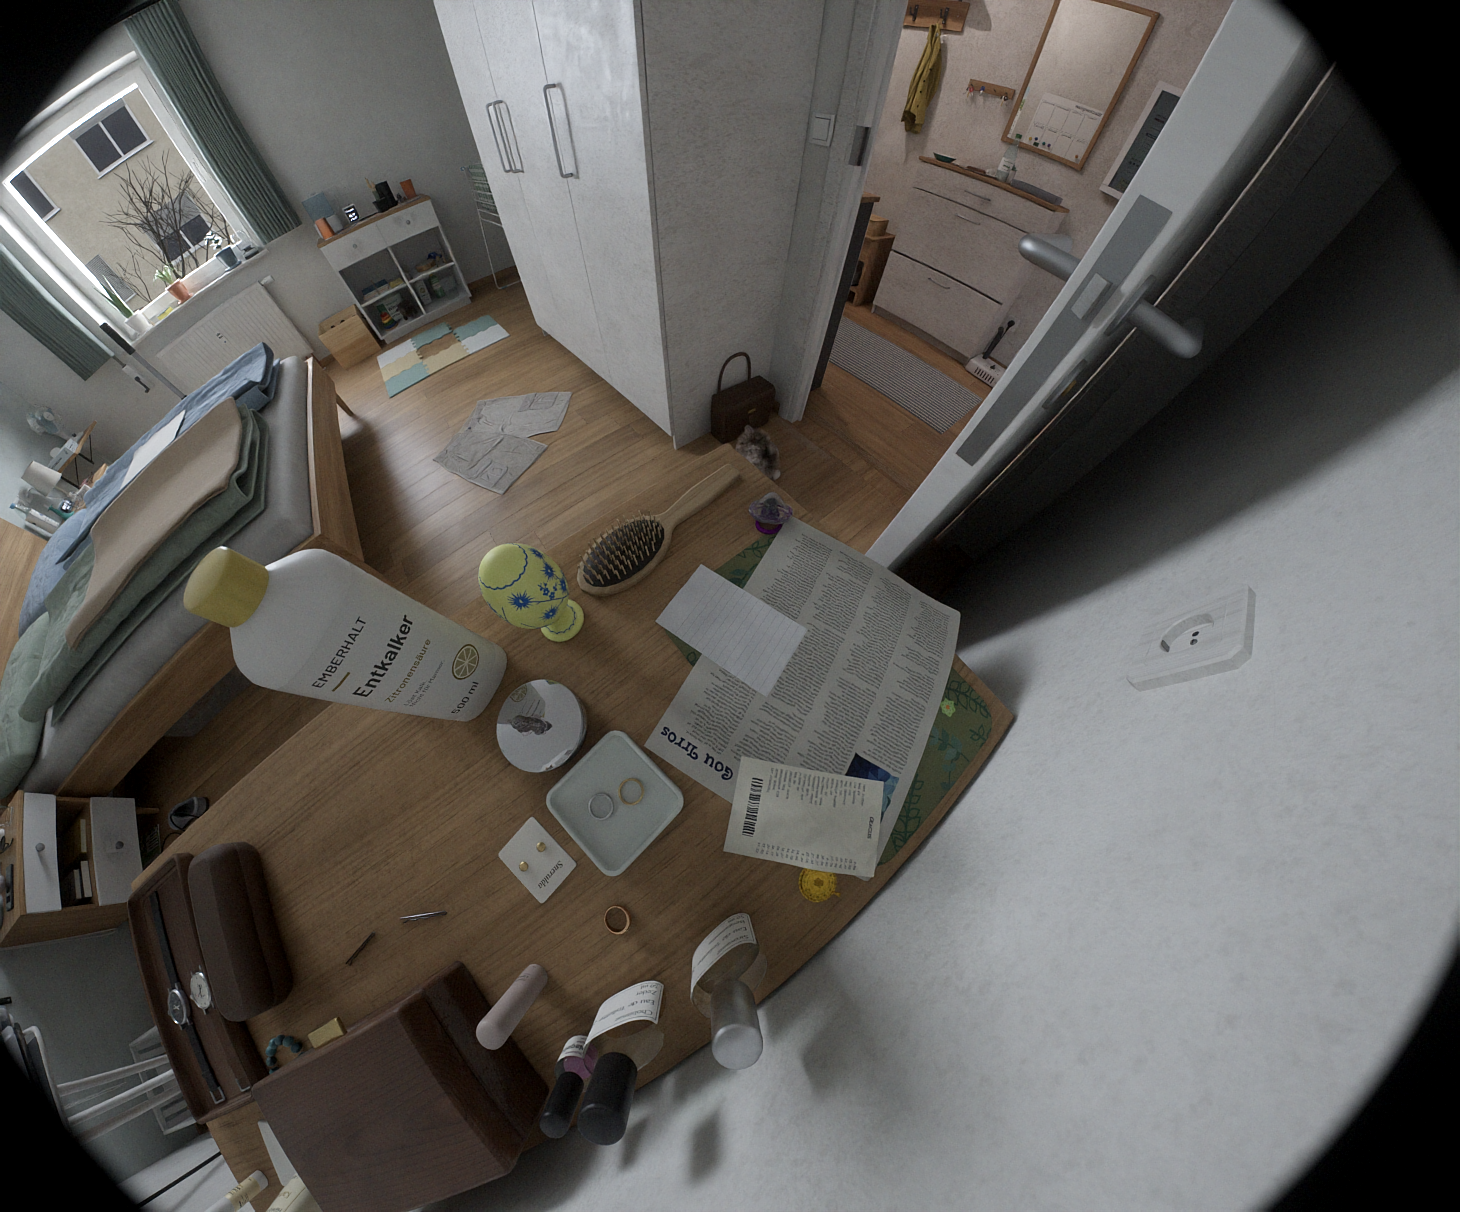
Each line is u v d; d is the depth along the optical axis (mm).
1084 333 172
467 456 1502
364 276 1815
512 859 241
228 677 1032
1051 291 1369
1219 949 53
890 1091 97
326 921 205
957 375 1822
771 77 528
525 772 270
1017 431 267
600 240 911
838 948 211
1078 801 162
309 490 953
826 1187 69
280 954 179
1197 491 252
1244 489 183
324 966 188
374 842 239
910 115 1190
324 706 1026
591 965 211
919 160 1380
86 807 512
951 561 1273
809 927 224
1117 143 710
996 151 1093
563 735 257
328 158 1148
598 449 1506
